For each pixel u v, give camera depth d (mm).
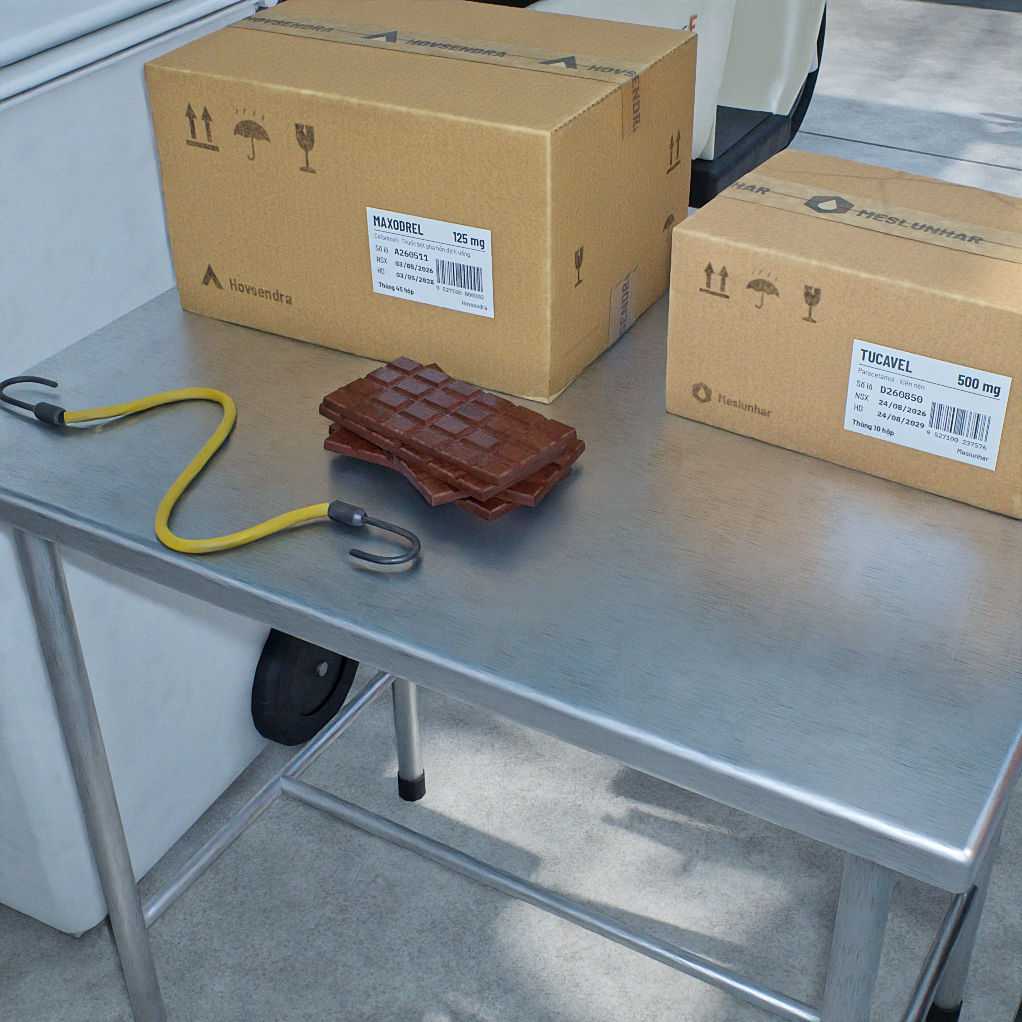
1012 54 4021
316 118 1008
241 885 1615
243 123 1043
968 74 3884
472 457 915
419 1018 1469
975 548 890
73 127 1158
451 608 848
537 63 1040
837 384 936
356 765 1767
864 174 1022
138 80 1209
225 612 1584
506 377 1044
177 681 1538
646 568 878
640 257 1110
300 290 1095
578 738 784
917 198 988
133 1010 1361
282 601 861
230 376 1081
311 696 1765
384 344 1083
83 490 956
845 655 809
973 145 3453
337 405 974
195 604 1525
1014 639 818
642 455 983
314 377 1078
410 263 1030
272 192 1060
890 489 945
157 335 1136
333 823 1689
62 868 1468
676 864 1631
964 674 794
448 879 1618
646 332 1130
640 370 1080
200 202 1102
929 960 1266
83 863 1483
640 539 902
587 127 972
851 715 768
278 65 1048
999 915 1566
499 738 1803
